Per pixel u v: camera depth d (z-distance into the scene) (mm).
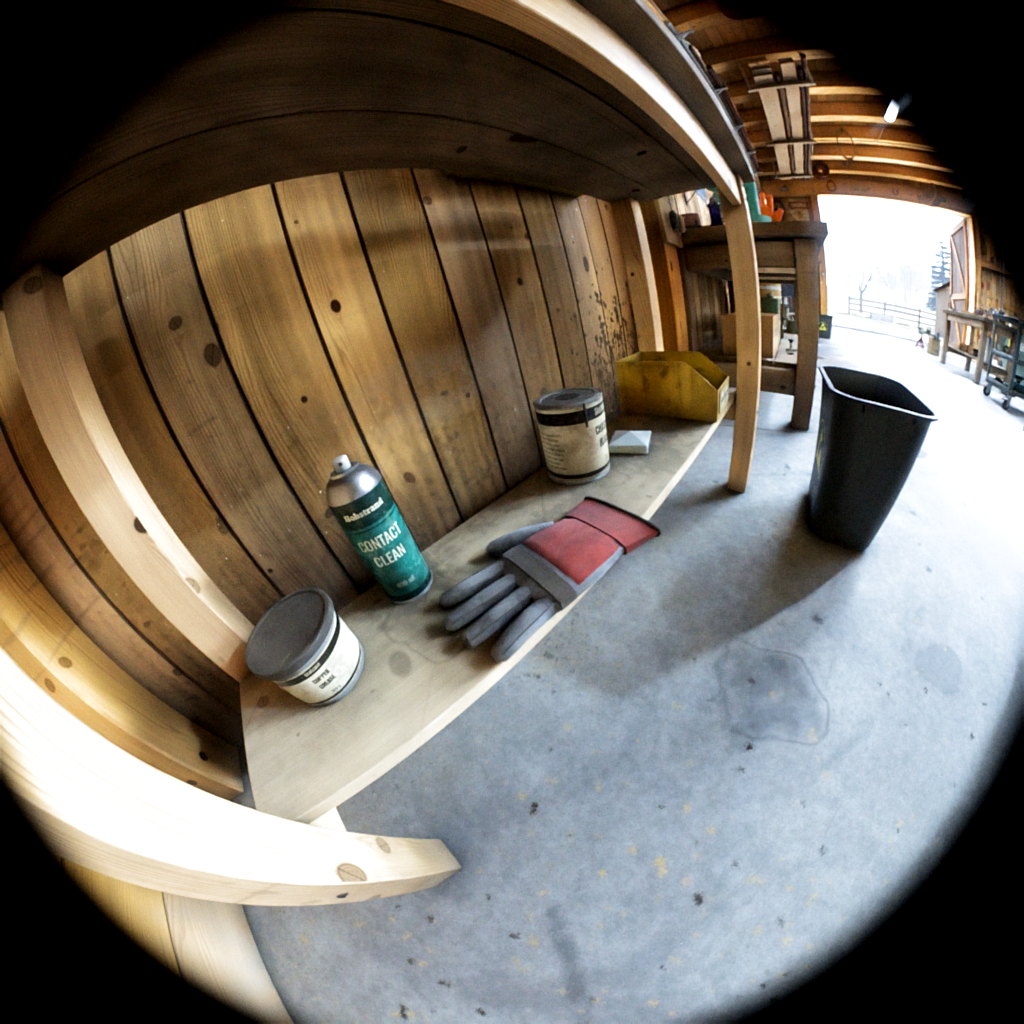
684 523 743
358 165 232
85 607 218
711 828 225
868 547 441
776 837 169
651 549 707
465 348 614
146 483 290
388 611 347
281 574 485
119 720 196
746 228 378
